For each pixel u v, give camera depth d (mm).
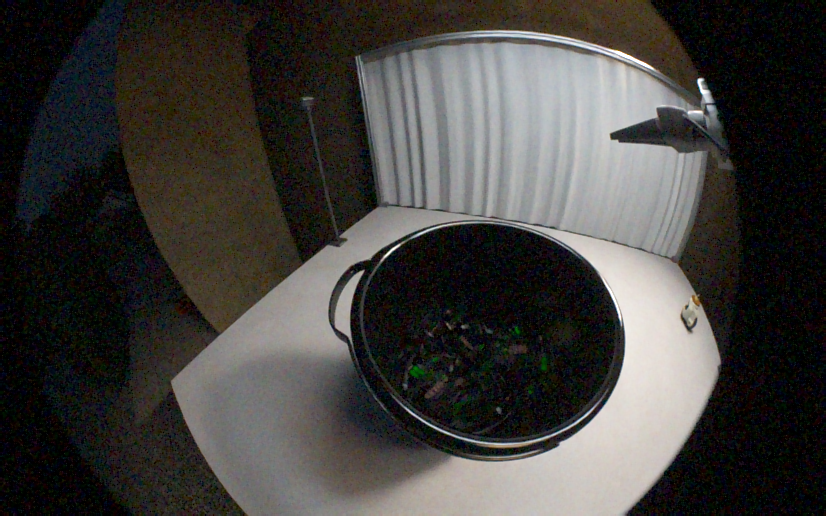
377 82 835
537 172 681
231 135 1291
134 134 589
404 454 238
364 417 310
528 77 496
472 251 327
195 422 248
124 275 3147
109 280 1172
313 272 739
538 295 268
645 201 372
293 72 1045
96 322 551
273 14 779
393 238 865
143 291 2304
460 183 914
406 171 1043
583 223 642
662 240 333
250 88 1274
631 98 230
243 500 121
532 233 260
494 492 132
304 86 1078
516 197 799
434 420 100
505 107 620
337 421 305
